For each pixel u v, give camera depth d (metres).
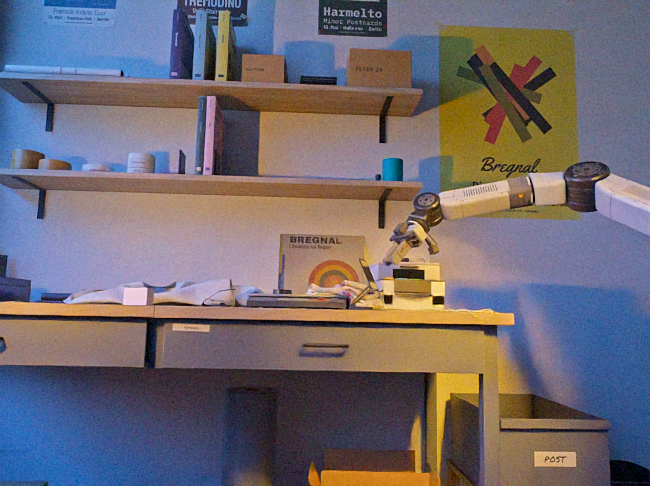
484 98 2.314
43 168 1.983
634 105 2.341
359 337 1.406
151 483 2.055
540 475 1.548
